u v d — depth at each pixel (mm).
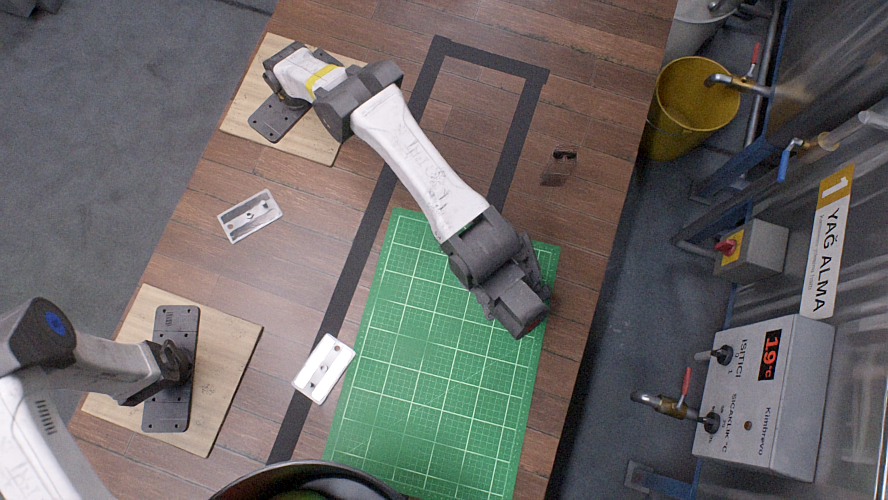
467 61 1069
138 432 879
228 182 1001
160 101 1885
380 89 649
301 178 1004
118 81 1905
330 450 879
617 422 1617
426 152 635
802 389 905
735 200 1330
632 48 1079
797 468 873
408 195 996
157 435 877
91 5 1985
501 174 1008
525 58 1072
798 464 874
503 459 877
